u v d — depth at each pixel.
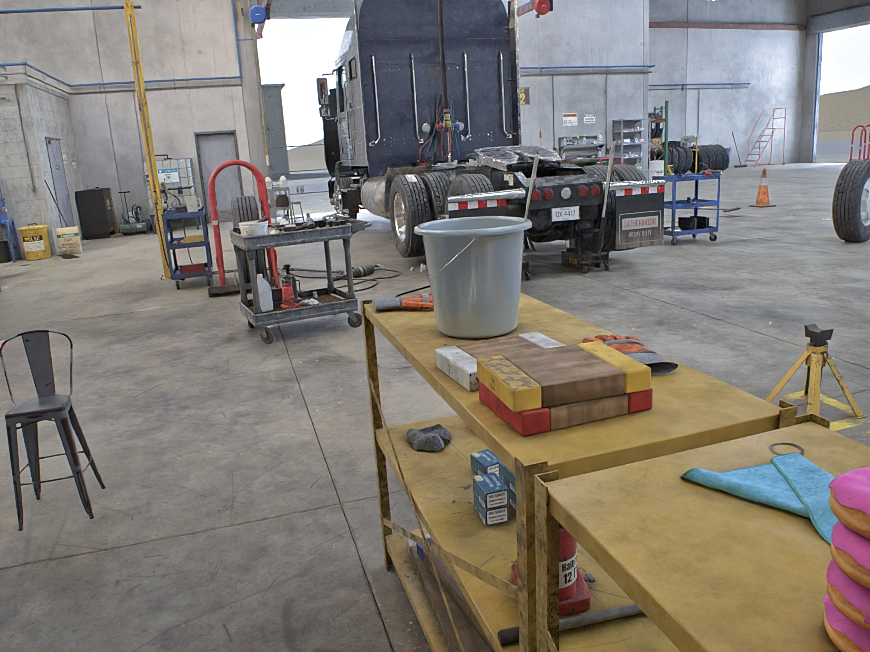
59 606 2.150
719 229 9.701
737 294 5.769
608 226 7.074
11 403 4.145
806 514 0.772
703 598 0.655
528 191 6.452
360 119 9.851
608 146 18.274
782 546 0.727
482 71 9.899
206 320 6.044
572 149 17.974
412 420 3.520
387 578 2.220
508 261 1.553
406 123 9.745
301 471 3.023
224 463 3.147
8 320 6.598
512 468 0.999
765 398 3.384
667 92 25.192
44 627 2.049
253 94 15.274
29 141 11.213
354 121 10.300
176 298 7.136
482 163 7.359
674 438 1.017
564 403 1.065
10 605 2.162
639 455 1.003
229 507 2.740
